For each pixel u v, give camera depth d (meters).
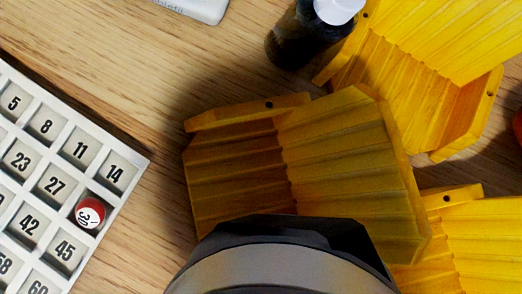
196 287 0.099
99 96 0.290
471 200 0.246
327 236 0.109
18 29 0.304
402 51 0.307
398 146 0.199
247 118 0.269
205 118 0.264
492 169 0.287
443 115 0.291
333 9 0.227
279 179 0.270
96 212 0.244
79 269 0.240
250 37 0.312
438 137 0.285
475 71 0.285
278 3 0.324
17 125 0.268
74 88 0.291
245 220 0.147
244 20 0.317
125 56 0.301
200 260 0.115
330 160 0.236
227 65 0.304
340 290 0.089
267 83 0.300
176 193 0.270
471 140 0.262
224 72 0.302
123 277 0.251
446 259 0.257
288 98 0.262
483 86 0.275
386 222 0.201
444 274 0.254
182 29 0.311
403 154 0.198
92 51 0.301
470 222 0.247
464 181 0.283
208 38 0.310
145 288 0.249
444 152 0.277
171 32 0.310
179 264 0.255
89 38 0.305
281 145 0.277
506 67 0.316
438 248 0.259
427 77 0.301
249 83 0.300
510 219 0.226
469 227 0.247
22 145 0.271
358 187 0.217
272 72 0.304
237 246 0.112
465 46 0.278
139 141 0.281
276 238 0.110
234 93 0.296
